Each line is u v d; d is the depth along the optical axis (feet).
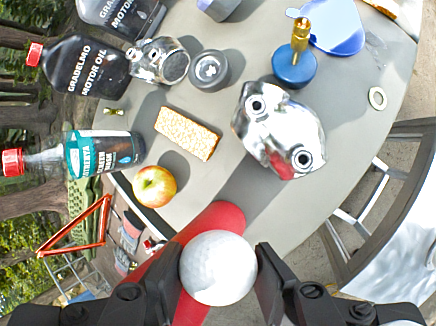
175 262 0.202
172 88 0.825
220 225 0.549
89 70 0.635
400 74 0.360
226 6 0.492
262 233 0.723
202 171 0.808
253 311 3.536
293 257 2.979
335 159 0.567
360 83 0.474
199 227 0.511
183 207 0.881
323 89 0.552
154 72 0.652
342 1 0.277
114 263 2.317
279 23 0.569
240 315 3.745
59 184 7.429
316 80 0.558
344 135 0.540
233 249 0.199
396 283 0.380
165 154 0.886
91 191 1.844
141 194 0.695
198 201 0.838
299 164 0.425
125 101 0.988
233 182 0.752
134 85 0.941
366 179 2.268
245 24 0.631
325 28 0.419
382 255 0.464
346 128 0.533
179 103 0.817
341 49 0.451
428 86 1.213
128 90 0.968
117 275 2.415
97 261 2.819
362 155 0.512
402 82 0.364
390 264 0.430
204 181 0.810
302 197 0.637
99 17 0.475
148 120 0.913
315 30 0.461
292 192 0.653
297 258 2.943
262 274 0.199
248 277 0.178
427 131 0.383
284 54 0.518
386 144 2.015
